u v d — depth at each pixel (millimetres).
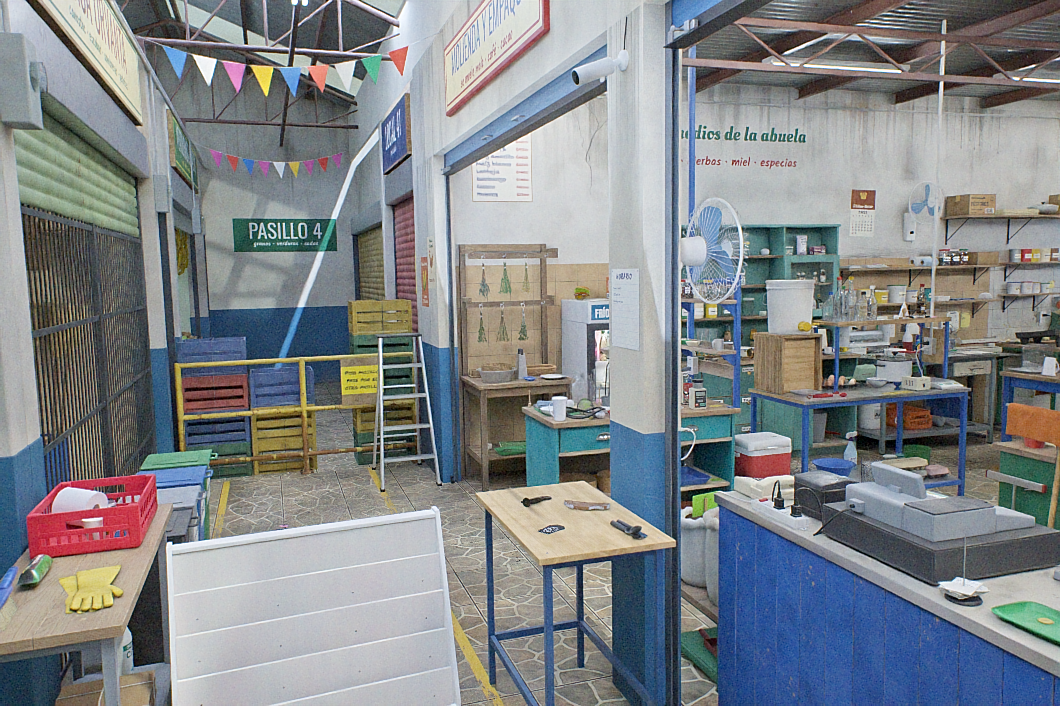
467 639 3670
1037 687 1654
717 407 4789
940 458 6904
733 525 2704
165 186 6097
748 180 7177
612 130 2994
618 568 3149
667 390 2858
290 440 6827
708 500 3391
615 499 3141
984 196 7663
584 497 3127
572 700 3139
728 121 7056
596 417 4539
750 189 7192
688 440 4698
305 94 11695
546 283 6588
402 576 2851
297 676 2658
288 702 2616
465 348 6422
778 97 7192
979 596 1890
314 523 5420
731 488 4825
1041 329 8445
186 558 2610
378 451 7423
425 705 2796
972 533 2039
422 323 6898
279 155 11909
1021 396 8447
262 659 2651
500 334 6577
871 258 7681
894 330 7847
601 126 6685
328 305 12335
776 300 5191
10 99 2558
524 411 4883
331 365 12432
